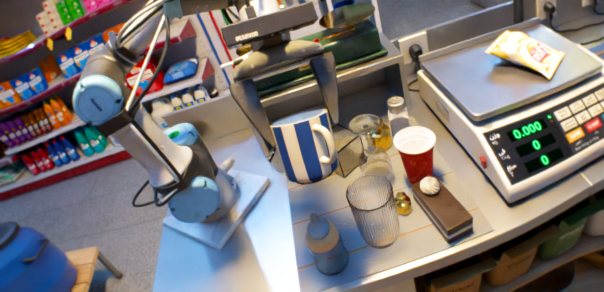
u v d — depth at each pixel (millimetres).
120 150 2761
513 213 608
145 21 544
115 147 2772
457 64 828
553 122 648
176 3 485
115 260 1914
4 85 2327
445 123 824
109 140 2905
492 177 654
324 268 596
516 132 653
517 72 738
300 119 542
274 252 685
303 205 762
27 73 2339
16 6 2398
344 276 602
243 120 1069
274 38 481
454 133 786
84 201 2496
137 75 2508
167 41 497
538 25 874
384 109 973
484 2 3312
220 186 777
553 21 1074
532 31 858
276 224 742
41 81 2372
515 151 635
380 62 852
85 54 2362
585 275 1091
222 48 2902
